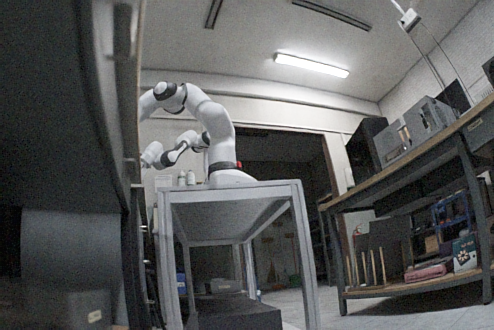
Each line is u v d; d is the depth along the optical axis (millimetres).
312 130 3812
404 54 3306
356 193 1451
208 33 2903
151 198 2737
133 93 468
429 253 2739
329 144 3809
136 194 978
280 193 875
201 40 2994
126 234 752
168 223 784
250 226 1520
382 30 2893
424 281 933
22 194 550
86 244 873
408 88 3784
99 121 342
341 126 4058
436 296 1044
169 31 2772
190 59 3274
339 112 4184
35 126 305
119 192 618
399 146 1151
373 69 3684
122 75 418
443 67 2972
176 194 826
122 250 728
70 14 168
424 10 2409
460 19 2359
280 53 3344
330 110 4127
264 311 859
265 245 5724
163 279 713
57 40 189
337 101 4172
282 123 3657
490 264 584
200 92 1207
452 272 833
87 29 197
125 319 802
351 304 1752
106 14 229
